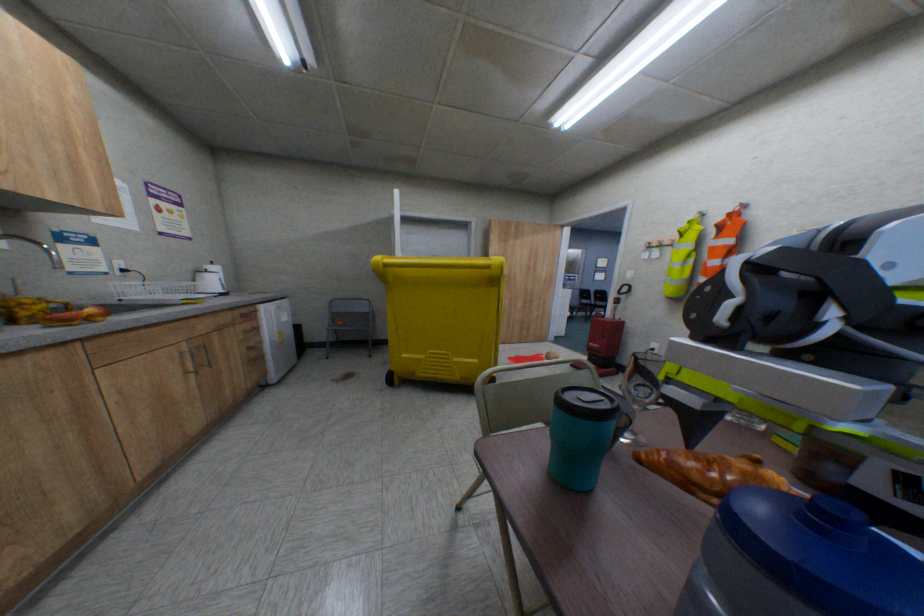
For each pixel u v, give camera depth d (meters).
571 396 0.359
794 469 0.393
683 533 0.297
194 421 1.170
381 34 1.201
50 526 0.663
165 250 1.773
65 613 0.637
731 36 1.172
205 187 2.207
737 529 0.139
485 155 2.349
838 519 0.121
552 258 3.286
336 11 1.105
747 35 1.164
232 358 1.479
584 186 2.829
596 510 0.324
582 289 6.174
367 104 1.694
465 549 0.812
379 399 1.795
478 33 1.189
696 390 0.243
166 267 1.775
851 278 0.135
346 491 1.020
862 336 0.149
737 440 0.479
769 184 1.488
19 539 0.607
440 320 1.760
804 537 0.125
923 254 0.129
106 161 1.092
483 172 2.720
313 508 0.942
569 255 6.015
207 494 0.990
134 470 0.887
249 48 1.296
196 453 1.213
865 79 1.184
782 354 0.182
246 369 1.622
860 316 0.141
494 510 0.952
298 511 0.928
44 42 0.902
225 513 0.913
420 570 0.751
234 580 0.715
